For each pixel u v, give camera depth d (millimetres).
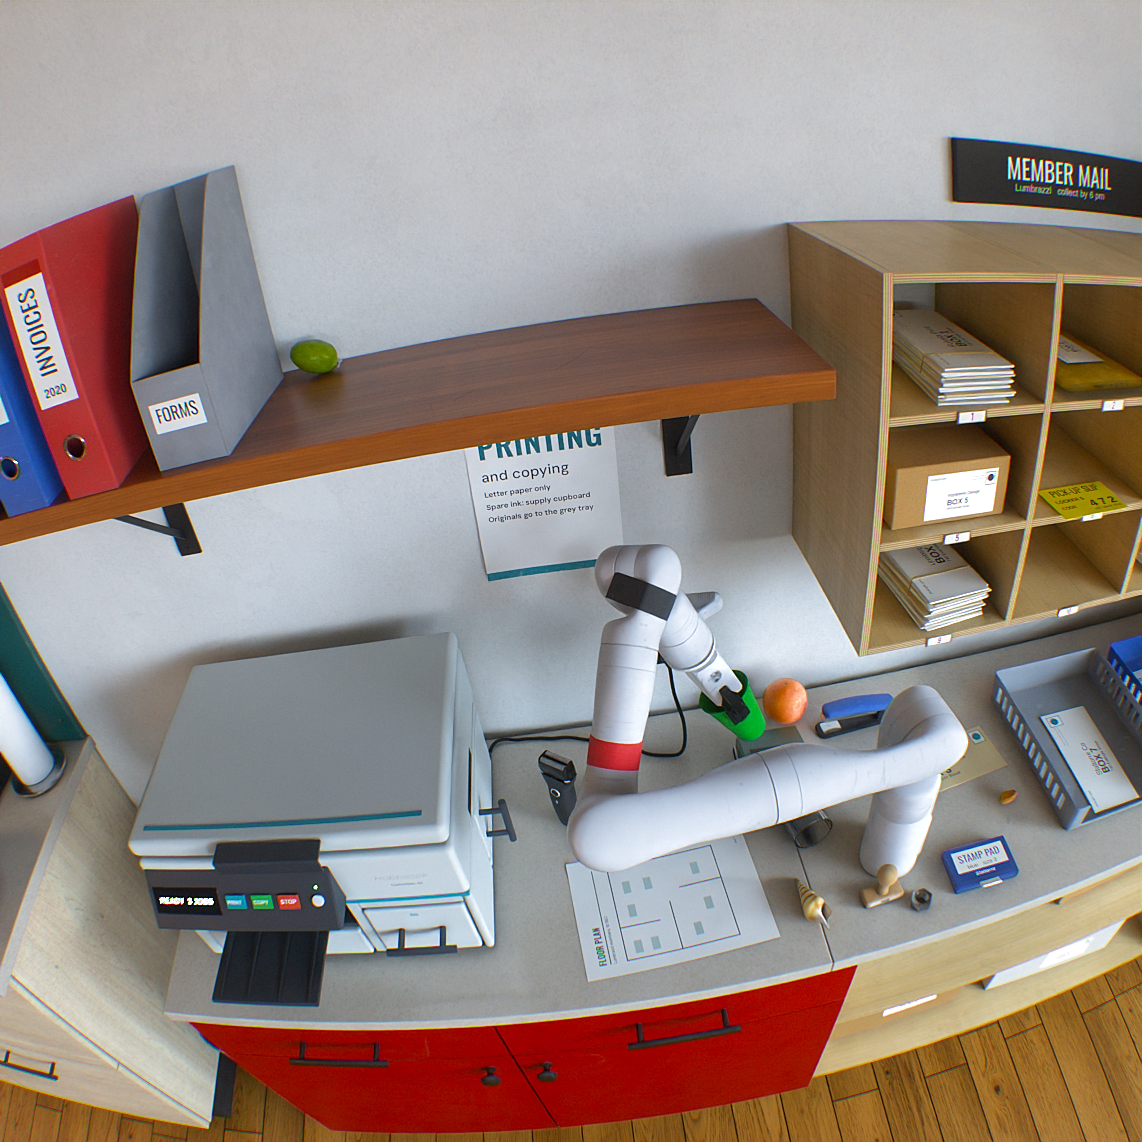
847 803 1196
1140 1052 1241
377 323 1012
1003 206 966
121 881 1367
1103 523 1026
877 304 753
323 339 1015
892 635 1012
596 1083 1193
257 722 1079
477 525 1201
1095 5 759
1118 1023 1334
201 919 908
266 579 1219
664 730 1393
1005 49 823
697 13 807
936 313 976
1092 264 765
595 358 886
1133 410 900
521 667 1363
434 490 1162
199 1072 1395
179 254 864
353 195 910
